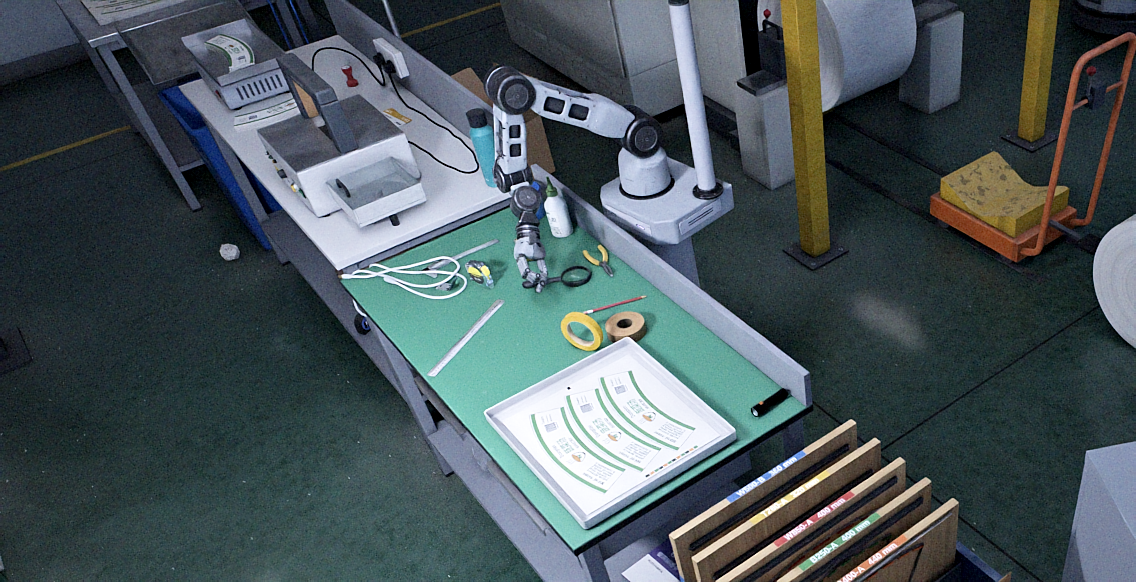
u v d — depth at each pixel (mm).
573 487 2231
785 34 3537
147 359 3905
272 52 3627
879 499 2098
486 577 3084
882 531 2003
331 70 3792
